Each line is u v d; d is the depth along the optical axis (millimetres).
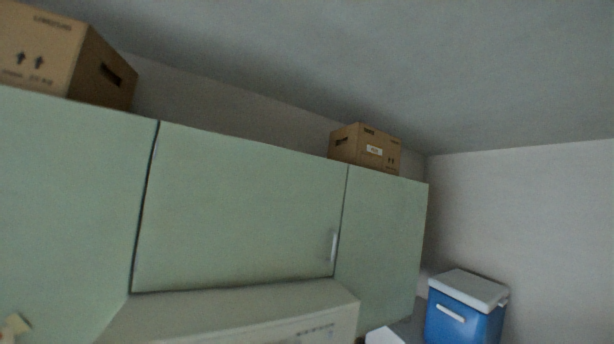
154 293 357
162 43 517
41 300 274
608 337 568
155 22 437
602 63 346
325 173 567
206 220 411
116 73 447
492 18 313
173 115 647
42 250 277
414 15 341
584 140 695
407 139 1106
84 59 349
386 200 700
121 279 331
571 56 349
